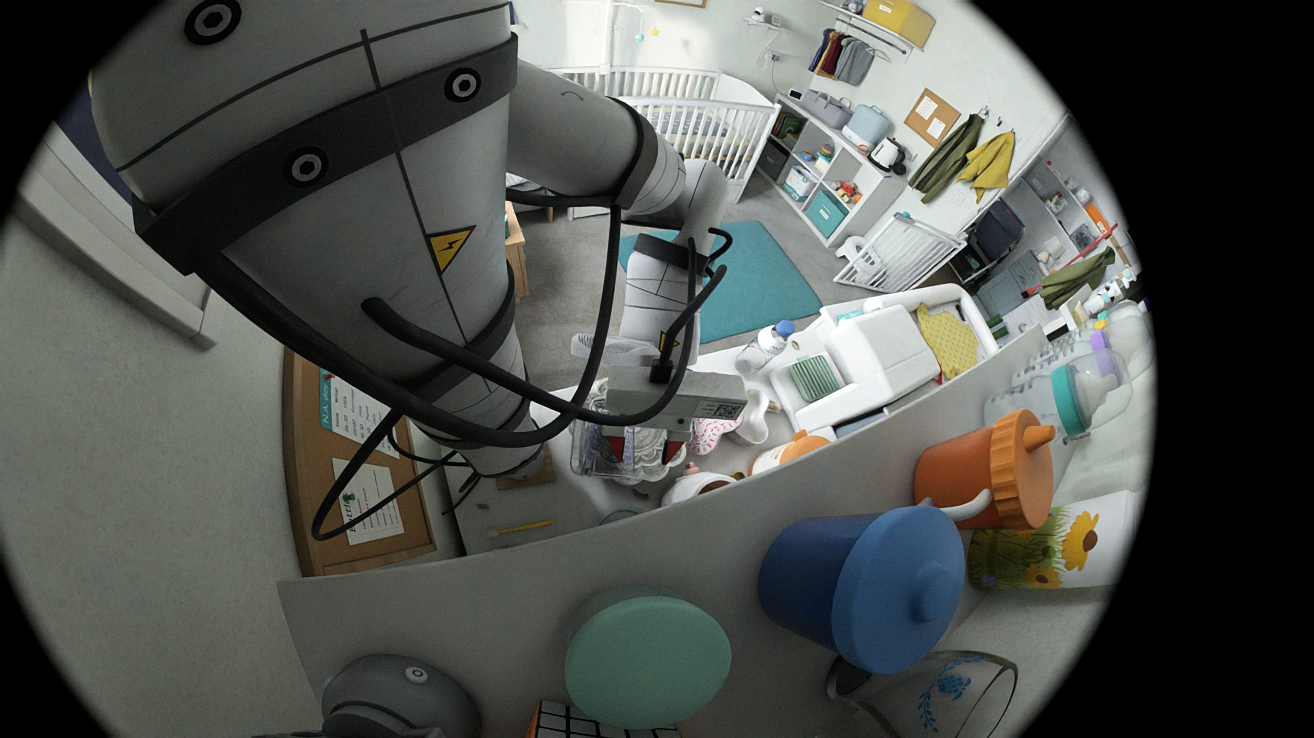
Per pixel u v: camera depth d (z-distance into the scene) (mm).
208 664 102
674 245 268
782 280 1912
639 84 1679
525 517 677
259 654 147
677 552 157
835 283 1936
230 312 236
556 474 708
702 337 1760
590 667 99
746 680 129
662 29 1261
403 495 506
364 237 66
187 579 124
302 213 50
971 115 635
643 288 293
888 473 166
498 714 126
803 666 129
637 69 1517
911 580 76
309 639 135
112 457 99
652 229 2047
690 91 1755
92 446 85
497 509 683
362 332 95
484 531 660
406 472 548
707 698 92
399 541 435
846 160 1610
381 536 391
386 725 85
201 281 190
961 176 928
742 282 1895
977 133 685
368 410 475
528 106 121
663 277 282
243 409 238
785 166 2063
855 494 163
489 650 140
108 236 90
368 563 332
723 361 794
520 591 151
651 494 691
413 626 143
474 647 140
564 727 106
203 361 197
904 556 81
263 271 57
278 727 115
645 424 339
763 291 1875
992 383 187
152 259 134
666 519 163
